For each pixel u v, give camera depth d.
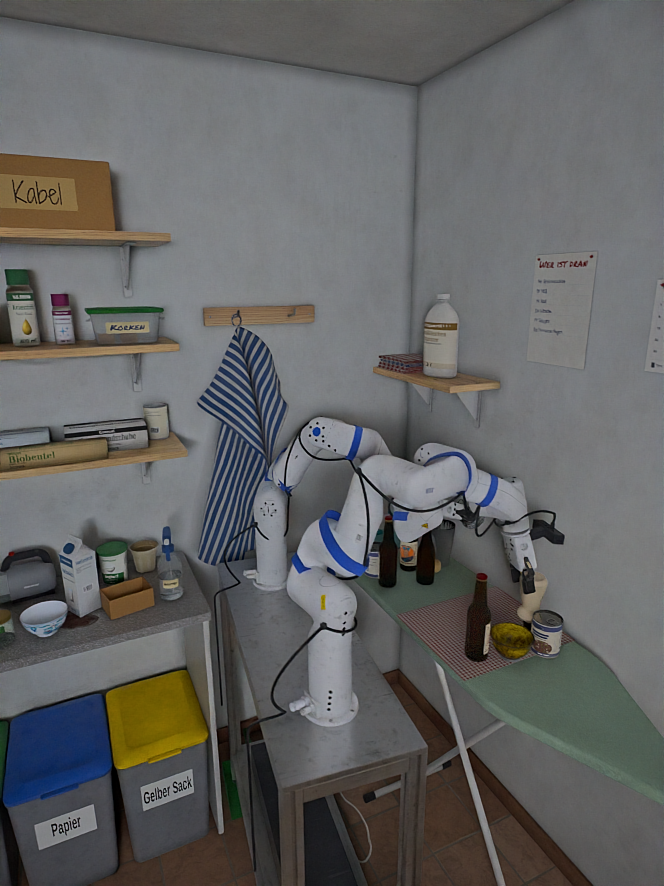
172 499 1.983
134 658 2.069
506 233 1.697
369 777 1.122
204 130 1.739
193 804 1.859
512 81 1.605
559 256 1.528
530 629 1.566
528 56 1.543
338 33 1.573
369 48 1.674
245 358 1.915
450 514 1.629
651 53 1.239
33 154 1.567
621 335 1.390
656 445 1.341
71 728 1.819
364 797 2.046
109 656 2.025
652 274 1.299
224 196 1.811
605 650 1.551
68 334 1.584
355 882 1.527
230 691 2.009
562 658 1.466
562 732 1.224
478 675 1.403
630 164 1.315
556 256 1.537
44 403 1.733
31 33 1.501
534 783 1.884
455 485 1.180
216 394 1.908
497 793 2.058
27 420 1.724
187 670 2.161
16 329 1.523
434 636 1.559
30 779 1.631
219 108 1.742
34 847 1.648
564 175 1.484
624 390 1.401
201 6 1.417
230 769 2.170
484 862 1.836
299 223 1.937
